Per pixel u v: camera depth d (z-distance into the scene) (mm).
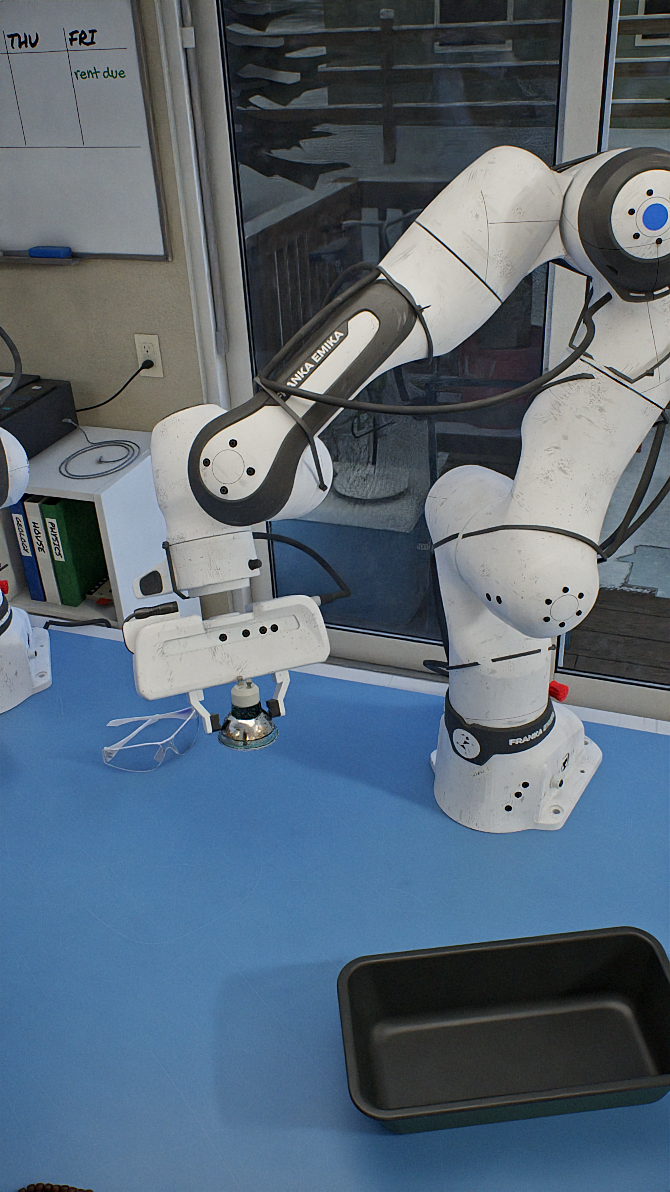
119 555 2433
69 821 1174
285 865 1098
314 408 852
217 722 998
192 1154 827
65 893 1078
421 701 1341
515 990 923
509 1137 827
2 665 1349
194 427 967
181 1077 887
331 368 851
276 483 862
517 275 887
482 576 943
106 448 2558
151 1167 819
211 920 1037
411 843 1118
